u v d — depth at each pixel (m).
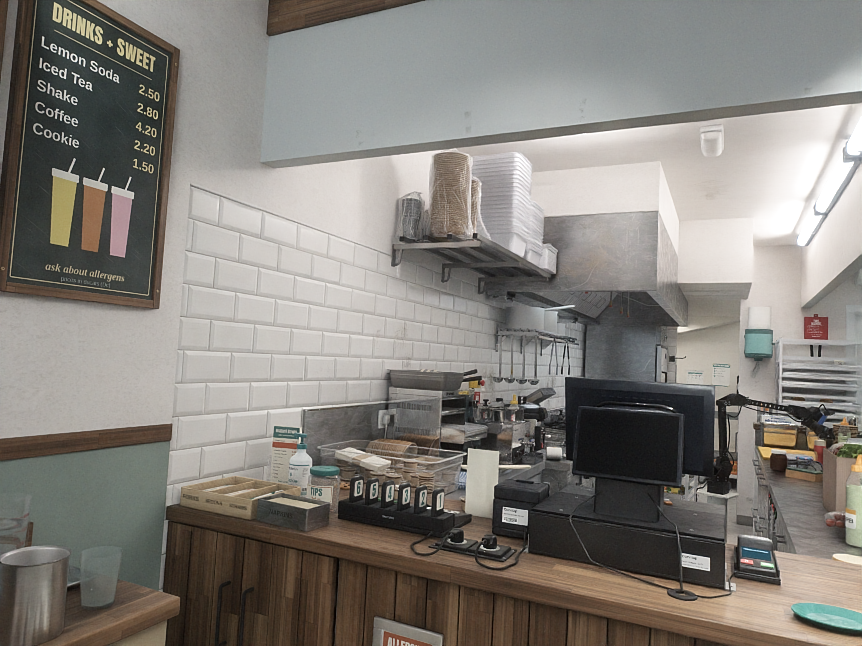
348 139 1.988
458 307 3.738
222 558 1.707
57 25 1.479
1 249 1.365
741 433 5.905
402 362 3.119
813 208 4.323
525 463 3.189
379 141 1.936
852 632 1.141
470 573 1.385
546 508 1.547
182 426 1.857
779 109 1.507
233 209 2.033
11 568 0.999
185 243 1.855
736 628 1.153
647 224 3.699
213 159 1.949
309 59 2.085
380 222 2.887
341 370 2.617
